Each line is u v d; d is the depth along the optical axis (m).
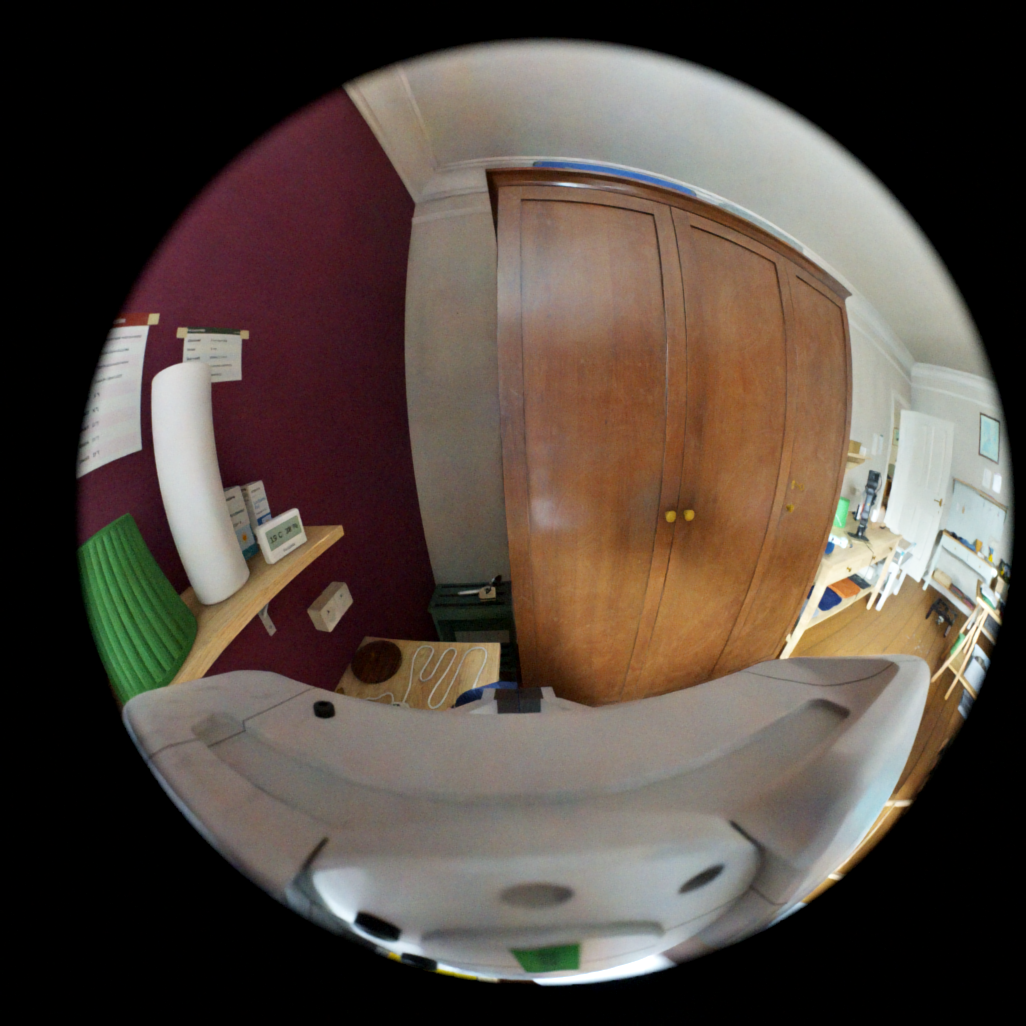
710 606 0.930
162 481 0.103
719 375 0.643
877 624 1.084
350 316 0.608
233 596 0.195
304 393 0.486
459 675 0.626
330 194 0.264
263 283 0.242
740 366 0.633
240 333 0.239
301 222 0.243
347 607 0.604
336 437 0.646
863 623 1.177
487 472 1.292
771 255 0.474
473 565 1.456
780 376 0.643
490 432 1.229
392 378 0.975
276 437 0.411
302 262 0.324
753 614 0.977
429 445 1.225
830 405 0.678
